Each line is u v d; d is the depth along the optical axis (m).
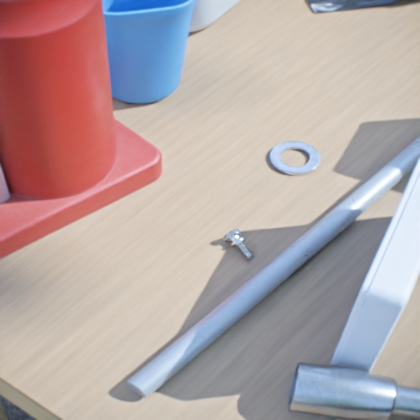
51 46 0.400
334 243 0.519
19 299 0.489
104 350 0.470
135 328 0.479
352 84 0.604
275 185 0.546
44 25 0.391
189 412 0.449
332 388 0.430
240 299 0.477
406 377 0.465
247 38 0.631
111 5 0.563
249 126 0.576
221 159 0.558
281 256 0.497
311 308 0.490
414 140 0.573
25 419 1.216
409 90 0.603
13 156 0.472
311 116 0.584
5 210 0.501
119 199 0.535
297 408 0.435
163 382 0.451
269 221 0.528
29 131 0.450
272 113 0.584
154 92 0.573
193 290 0.496
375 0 0.658
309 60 0.618
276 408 0.452
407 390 0.437
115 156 0.521
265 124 0.578
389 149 0.567
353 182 0.549
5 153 0.472
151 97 0.577
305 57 0.620
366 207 0.525
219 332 0.469
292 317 0.486
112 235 0.518
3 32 0.388
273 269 0.490
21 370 0.461
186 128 0.574
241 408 0.451
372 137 0.573
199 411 0.449
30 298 0.489
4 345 0.470
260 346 0.474
